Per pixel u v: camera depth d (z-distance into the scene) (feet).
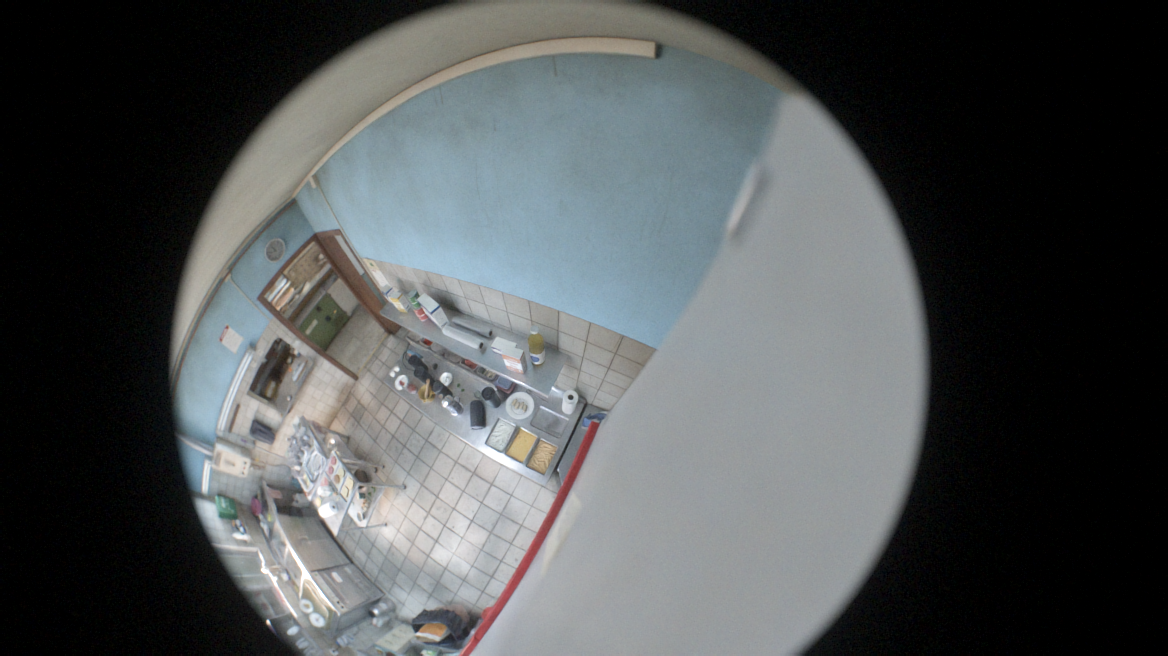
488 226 2.296
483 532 6.382
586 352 3.704
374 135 1.235
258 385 5.802
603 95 0.728
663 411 0.552
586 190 1.514
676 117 0.678
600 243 1.935
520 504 6.905
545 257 2.397
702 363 0.413
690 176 1.013
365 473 5.796
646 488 0.422
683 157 0.917
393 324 10.116
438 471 7.374
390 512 6.422
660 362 0.800
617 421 1.236
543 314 3.367
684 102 0.548
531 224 2.065
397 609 4.226
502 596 1.394
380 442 7.780
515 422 5.350
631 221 1.591
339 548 5.039
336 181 2.044
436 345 5.909
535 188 1.669
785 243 0.171
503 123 1.127
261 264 2.678
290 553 2.577
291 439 4.424
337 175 1.900
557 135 1.140
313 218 3.517
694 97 0.478
